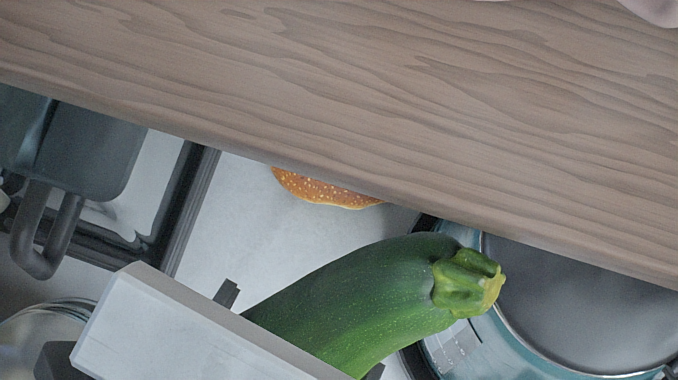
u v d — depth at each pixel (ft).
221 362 1.064
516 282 2.132
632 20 1.395
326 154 1.362
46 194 2.269
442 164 1.362
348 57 1.382
